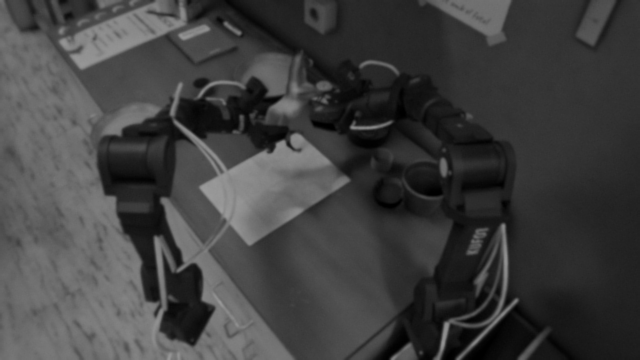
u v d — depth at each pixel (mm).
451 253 696
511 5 837
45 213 2154
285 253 1015
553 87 852
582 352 1122
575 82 811
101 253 2027
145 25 1571
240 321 1177
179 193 1112
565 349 1169
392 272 991
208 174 1152
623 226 868
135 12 1625
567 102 843
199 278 817
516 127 967
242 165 1172
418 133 1229
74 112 2605
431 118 747
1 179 2279
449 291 749
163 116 719
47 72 2839
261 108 1011
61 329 1796
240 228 1053
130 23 1579
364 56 1248
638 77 715
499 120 995
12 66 2880
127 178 632
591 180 880
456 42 983
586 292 1023
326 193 1122
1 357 1708
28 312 1835
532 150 962
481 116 1030
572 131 864
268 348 1057
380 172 1168
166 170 622
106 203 2202
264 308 933
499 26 879
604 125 805
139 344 1774
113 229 2109
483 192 635
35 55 2955
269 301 943
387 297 954
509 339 1293
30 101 2662
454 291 749
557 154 917
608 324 1012
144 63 1434
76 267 1978
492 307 1286
